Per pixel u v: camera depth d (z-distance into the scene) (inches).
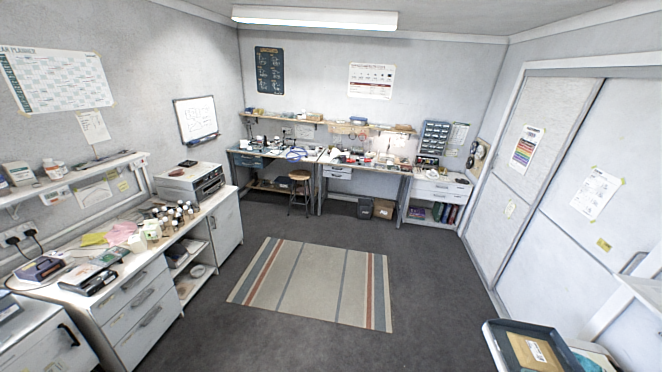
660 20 47.18
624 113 53.76
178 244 75.68
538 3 58.16
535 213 76.86
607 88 58.57
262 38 119.41
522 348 45.63
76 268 51.21
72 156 60.29
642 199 47.99
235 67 122.56
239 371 63.72
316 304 83.30
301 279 92.67
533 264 74.67
